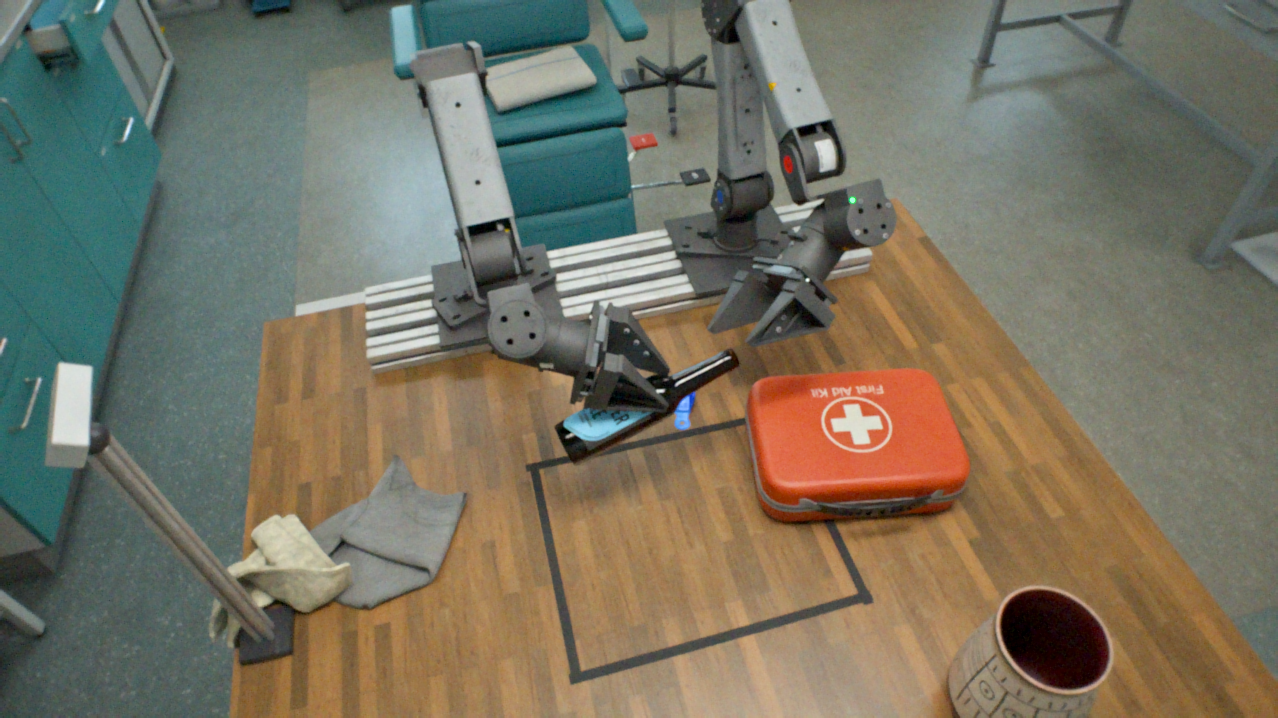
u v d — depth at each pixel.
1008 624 0.801
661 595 0.944
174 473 2.208
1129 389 2.217
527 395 1.167
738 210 1.186
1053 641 0.788
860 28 3.759
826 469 0.954
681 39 3.777
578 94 2.356
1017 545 0.960
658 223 2.837
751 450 1.027
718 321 0.986
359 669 0.903
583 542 0.998
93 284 2.386
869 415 1.003
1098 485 1.009
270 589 0.939
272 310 2.643
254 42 4.039
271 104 3.587
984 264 2.599
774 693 0.860
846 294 1.272
